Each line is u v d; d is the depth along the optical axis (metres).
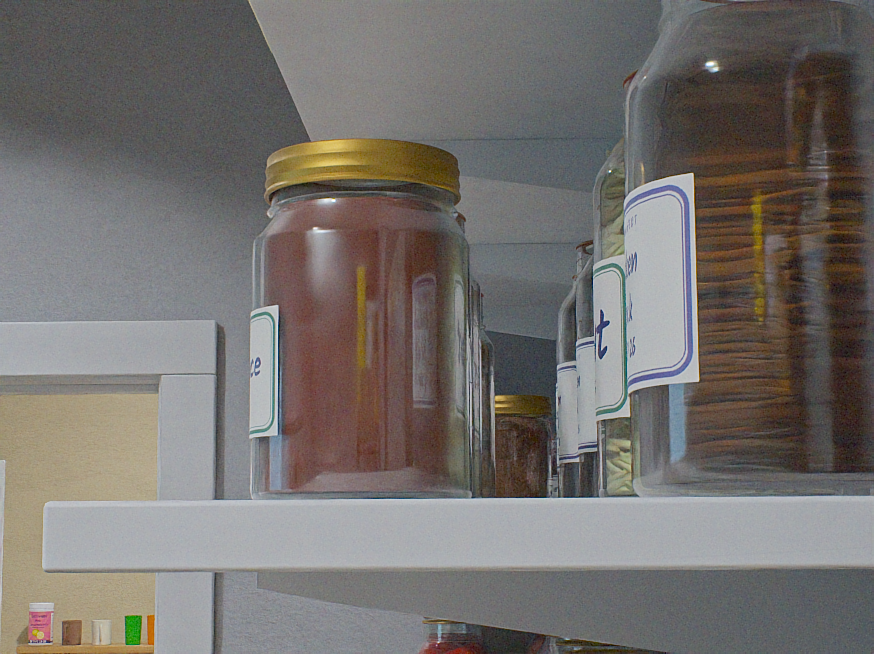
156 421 6.696
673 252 0.476
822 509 0.420
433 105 1.017
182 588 2.005
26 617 6.608
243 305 2.064
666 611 0.657
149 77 2.106
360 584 0.662
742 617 0.656
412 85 0.971
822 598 0.656
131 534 0.424
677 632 0.656
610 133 1.091
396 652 2.002
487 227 1.422
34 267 2.078
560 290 1.791
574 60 0.922
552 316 1.904
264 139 2.091
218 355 2.056
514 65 0.931
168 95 2.102
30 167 2.095
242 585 2.018
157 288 2.070
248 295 2.065
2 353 2.049
